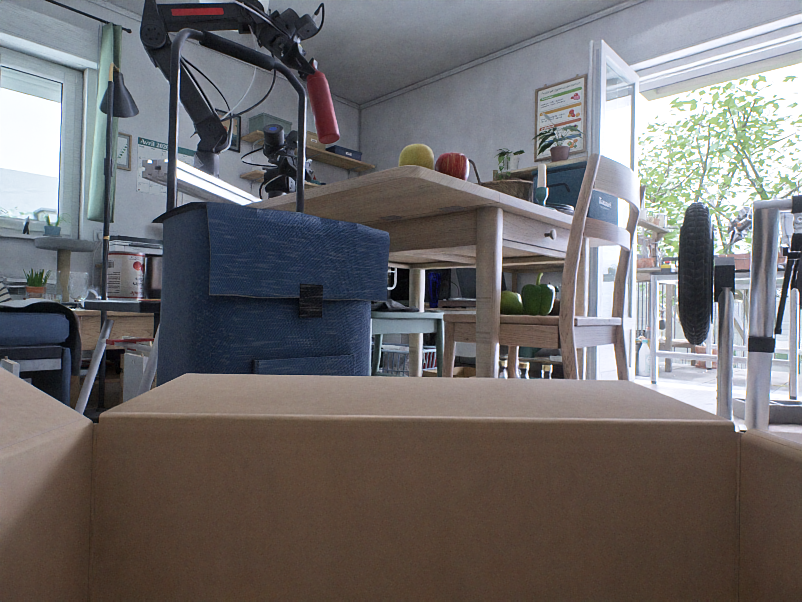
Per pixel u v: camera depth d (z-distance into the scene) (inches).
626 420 16.95
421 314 70.05
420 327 71.64
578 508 16.76
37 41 130.92
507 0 141.10
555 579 16.70
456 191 42.17
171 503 16.26
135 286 44.79
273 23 50.88
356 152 202.24
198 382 21.45
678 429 16.92
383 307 70.46
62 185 142.03
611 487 16.81
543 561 16.69
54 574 14.30
